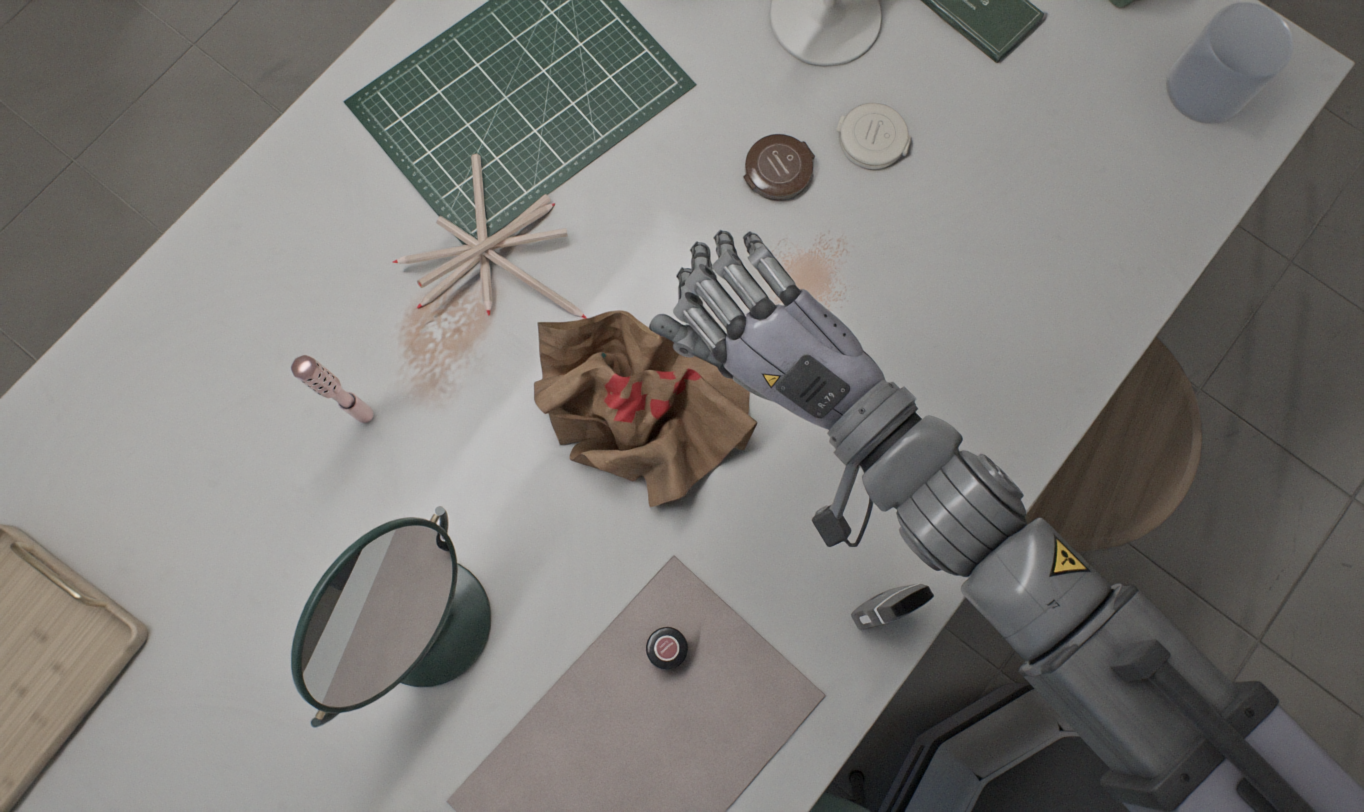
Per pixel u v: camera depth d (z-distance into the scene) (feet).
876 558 3.400
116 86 6.533
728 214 3.678
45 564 3.368
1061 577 2.206
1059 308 3.604
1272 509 5.953
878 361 3.556
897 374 3.545
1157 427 4.518
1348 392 6.116
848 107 3.777
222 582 3.371
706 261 2.482
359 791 3.225
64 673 3.289
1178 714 2.112
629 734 3.259
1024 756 4.849
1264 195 6.404
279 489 3.442
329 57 6.587
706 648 3.321
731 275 2.376
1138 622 2.165
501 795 3.216
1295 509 5.953
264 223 3.660
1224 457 6.021
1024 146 3.745
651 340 3.370
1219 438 6.047
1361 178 6.435
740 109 3.773
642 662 3.310
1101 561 5.878
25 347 6.134
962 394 3.530
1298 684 5.729
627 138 3.744
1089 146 3.747
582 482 3.453
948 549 2.274
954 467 2.295
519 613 3.353
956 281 3.624
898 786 5.279
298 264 3.625
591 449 3.422
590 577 3.381
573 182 3.703
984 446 3.489
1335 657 5.763
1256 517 5.942
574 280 3.617
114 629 3.322
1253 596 5.839
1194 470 4.482
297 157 3.719
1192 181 3.717
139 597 3.358
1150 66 3.823
